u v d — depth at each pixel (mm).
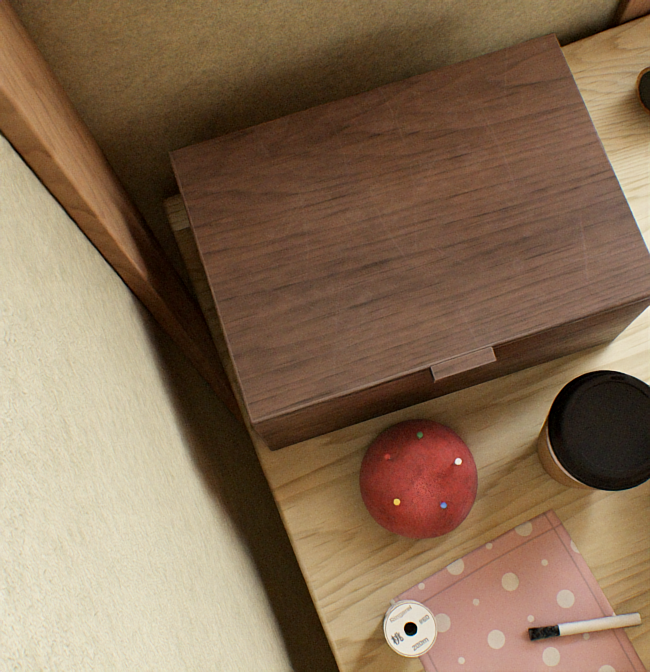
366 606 577
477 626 572
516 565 580
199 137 615
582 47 666
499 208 521
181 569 367
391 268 515
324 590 580
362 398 525
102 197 486
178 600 338
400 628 538
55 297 334
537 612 572
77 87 513
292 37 549
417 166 529
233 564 521
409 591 578
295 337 507
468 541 585
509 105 536
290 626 697
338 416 556
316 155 533
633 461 490
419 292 511
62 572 221
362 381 500
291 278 515
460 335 504
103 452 313
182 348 691
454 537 586
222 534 525
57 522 232
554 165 526
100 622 235
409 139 533
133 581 284
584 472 491
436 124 535
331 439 603
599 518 585
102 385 356
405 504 548
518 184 524
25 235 326
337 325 508
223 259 519
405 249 517
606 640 567
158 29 493
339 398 503
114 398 369
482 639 570
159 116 573
